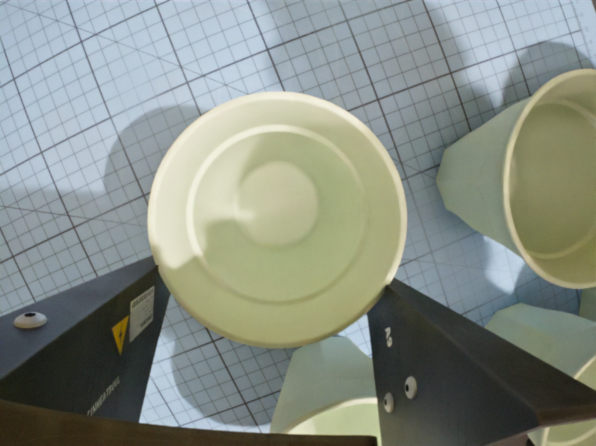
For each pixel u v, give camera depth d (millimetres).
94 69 187
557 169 176
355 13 191
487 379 60
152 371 215
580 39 201
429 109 202
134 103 191
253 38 190
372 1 191
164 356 214
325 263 165
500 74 201
